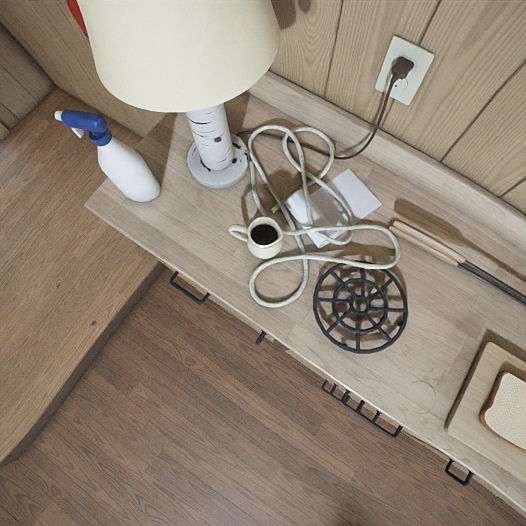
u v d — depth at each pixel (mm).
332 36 548
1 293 1397
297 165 723
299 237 677
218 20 331
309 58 620
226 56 366
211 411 1401
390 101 596
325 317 640
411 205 704
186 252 680
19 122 1653
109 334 1460
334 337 629
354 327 634
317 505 1293
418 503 1288
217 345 1475
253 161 731
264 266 662
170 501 1300
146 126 1448
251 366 1449
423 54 474
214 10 322
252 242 589
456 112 530
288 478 1325
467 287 654
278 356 1459
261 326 636
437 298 648
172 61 350
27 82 1590
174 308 1523
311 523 1274
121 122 1605
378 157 711
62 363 1314
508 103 463
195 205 709
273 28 408
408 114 596
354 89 622
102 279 1411
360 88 612
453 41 437
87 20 348
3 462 1269
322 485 1315
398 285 634
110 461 1343
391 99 591
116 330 1498
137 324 1505
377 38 502
